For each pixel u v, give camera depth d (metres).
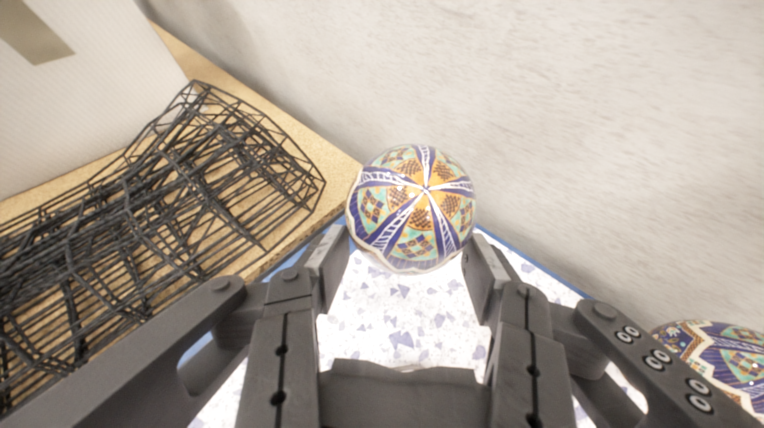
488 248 0.096
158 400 0.051
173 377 0.053
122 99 0.398
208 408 0.197
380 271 0.261
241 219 0.338
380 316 0.235
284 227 0.329
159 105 0.436
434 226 0.072
